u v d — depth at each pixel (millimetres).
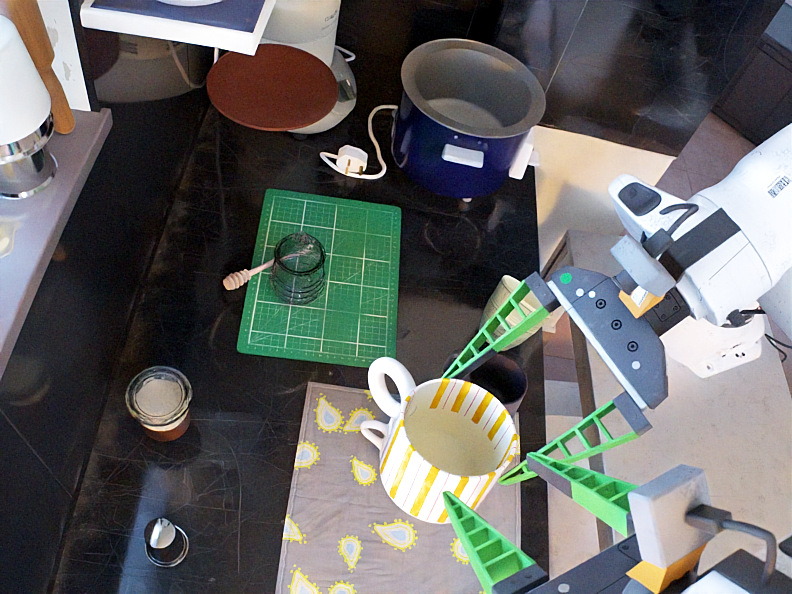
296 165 1113
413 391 518
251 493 817
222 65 867
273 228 1032
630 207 486
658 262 442
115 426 825
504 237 1118
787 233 434
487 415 546
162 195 971
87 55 600
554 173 1377
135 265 894
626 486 420
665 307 467
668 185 2467
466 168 1036
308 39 1026
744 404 1093
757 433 1068
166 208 1008
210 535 780
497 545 393
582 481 435
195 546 770
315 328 954
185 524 781
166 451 823
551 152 1329
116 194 763
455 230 1105
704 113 1207
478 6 1204
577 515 1446
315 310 970
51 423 667
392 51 1301
